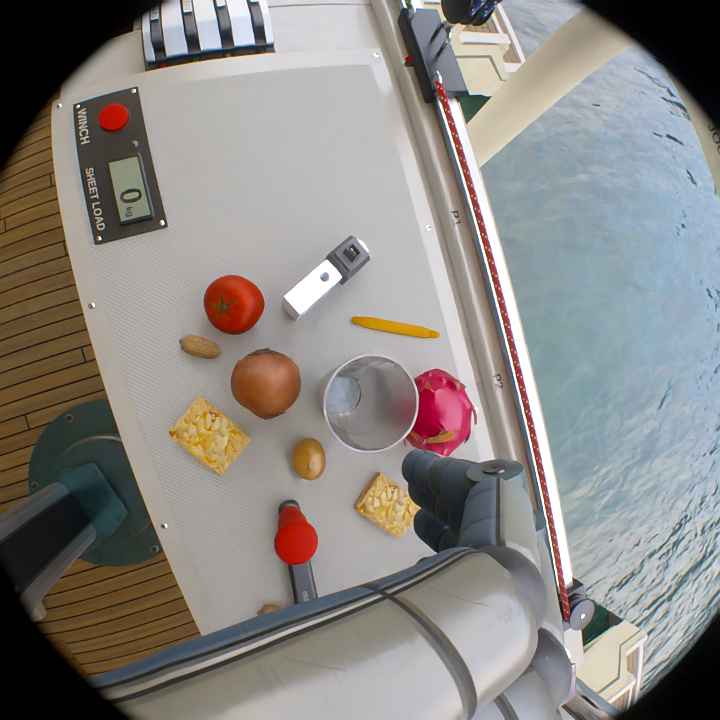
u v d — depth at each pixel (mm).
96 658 1068
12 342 1012
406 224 491
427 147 522
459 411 418
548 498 522
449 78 486
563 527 566
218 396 423
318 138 455
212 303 376
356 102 470
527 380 541
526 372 541
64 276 1060
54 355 1054
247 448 433
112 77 415
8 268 1002
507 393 557
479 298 542
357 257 402
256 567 436
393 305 486
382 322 478
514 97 595
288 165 445
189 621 1171
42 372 1043
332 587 464
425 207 501
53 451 1014
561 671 53
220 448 409
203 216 416
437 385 425
